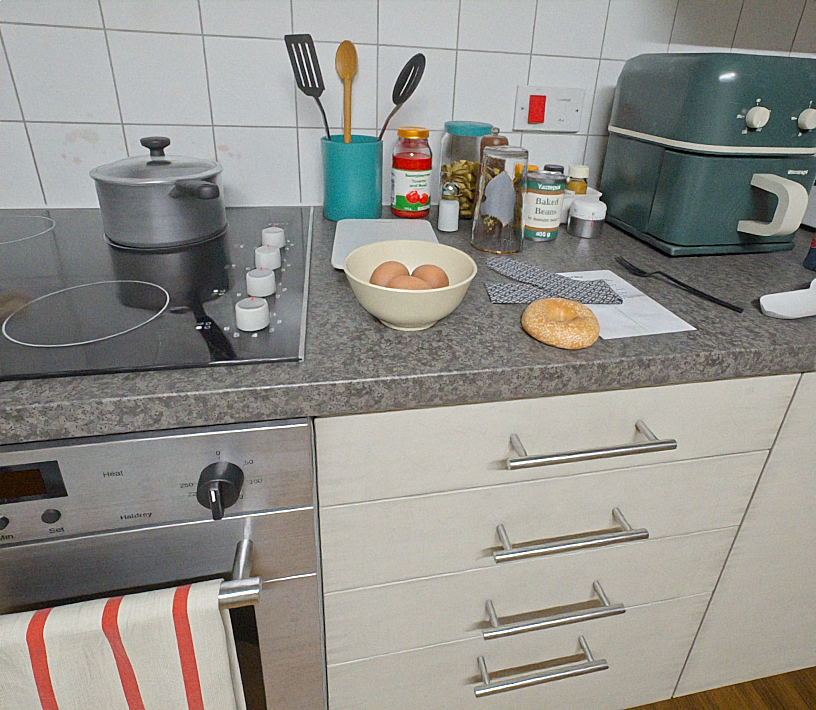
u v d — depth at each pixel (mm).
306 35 724
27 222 779
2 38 771
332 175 842
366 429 501
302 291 595
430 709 727
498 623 627
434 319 509
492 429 536
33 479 420
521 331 543
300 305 561
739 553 730
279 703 610
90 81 815
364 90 906
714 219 757
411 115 941
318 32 854
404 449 522
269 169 927
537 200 803
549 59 951
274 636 560
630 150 854
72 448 417
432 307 490
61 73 803
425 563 599
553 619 633
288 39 759
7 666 419
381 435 508
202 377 438
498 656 709
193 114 865
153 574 489
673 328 564
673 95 743
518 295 623
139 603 429
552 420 548
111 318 513
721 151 714
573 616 637
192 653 449
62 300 545
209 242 734
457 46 908
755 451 646
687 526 678
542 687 766
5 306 523
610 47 965
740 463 647
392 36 880
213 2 806
